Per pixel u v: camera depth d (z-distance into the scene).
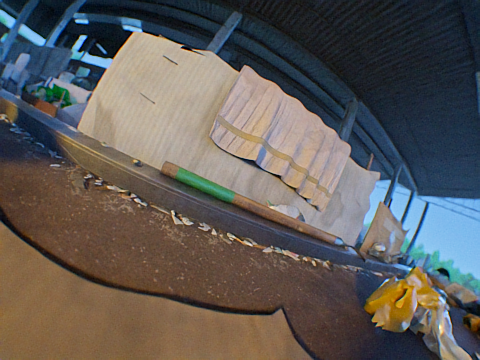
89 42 9.412
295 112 0.377
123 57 0.286
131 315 0.067
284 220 0.342
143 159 0.334
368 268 0.406
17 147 0.114
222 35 4.811
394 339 0.081
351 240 0.517
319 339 0.097
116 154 0.256
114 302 0.068
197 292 0.118
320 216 0.458
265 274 0.191
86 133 0.294
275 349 0.078
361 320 0.132
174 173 0.290
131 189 0.229
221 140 0.350
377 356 0.061
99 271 0.086
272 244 0.294
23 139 0.140
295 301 0.153
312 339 0.097
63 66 2.603
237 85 0.336
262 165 0.380
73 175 0.168
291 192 0.422
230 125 0.347
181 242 0.181
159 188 0.237
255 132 0.352
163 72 0.316
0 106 0.115
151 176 0.245
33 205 0.084
